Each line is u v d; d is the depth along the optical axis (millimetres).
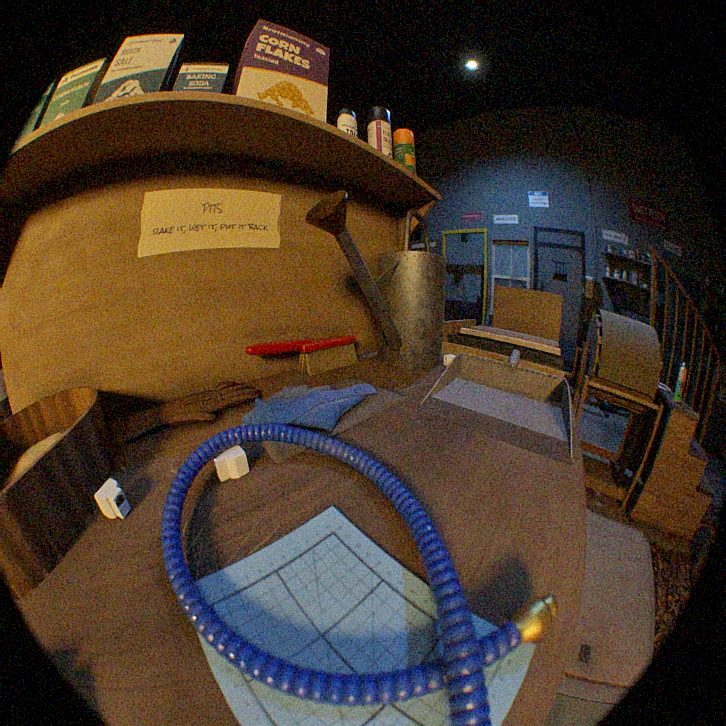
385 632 80
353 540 140
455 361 434
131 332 262
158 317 294
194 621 60
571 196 1734
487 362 424
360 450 246
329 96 2111
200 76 132
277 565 118
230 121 202
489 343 690
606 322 731
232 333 400
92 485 105
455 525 146
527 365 534
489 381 428
